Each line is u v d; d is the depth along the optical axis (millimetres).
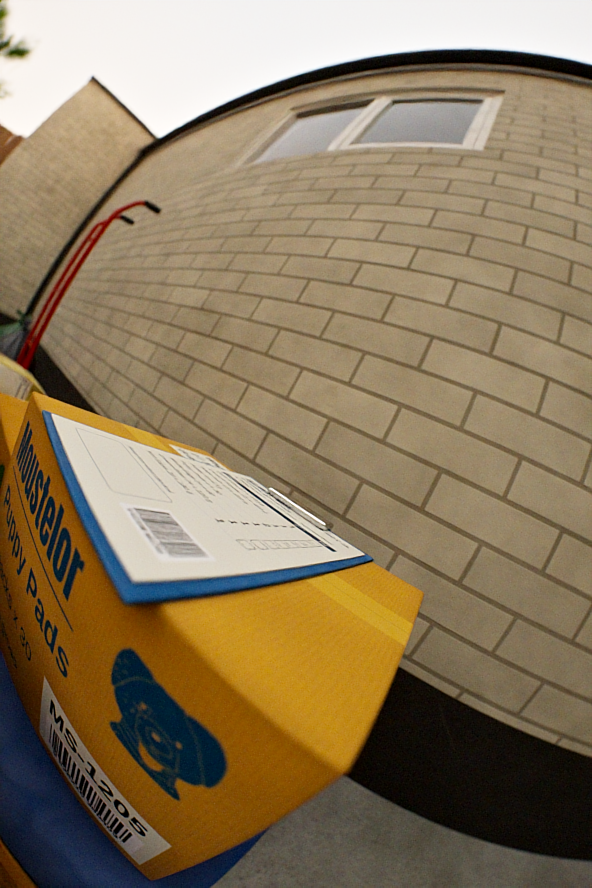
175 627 105
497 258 513
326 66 1061
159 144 2190
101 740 109
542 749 252
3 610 208
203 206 1131
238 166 1195
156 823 79
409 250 610
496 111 627
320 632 150
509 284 491
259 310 759
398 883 128
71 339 1406
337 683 111
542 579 361
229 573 158
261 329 736
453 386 502
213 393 750
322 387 618
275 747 75
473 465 457
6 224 1793
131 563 118
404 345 562
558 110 484
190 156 1581
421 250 597
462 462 466
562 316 431
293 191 868
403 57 825
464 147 653
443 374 515
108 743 107
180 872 80
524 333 461
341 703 98
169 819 78
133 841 78
